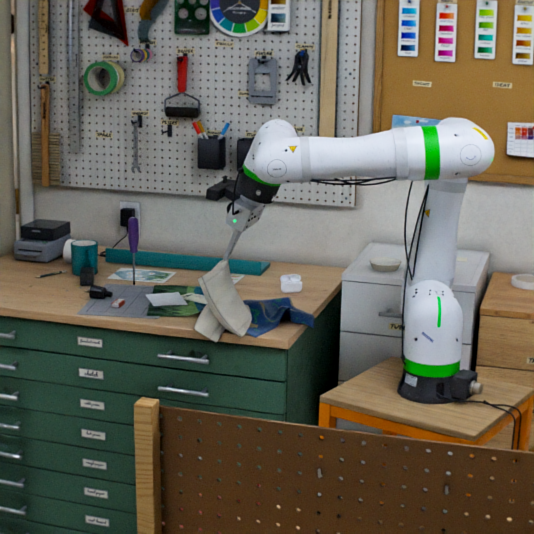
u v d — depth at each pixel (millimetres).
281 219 3401
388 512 1274
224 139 3342
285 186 3346
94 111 3472
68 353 2893
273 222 3411
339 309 3273
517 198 3169
